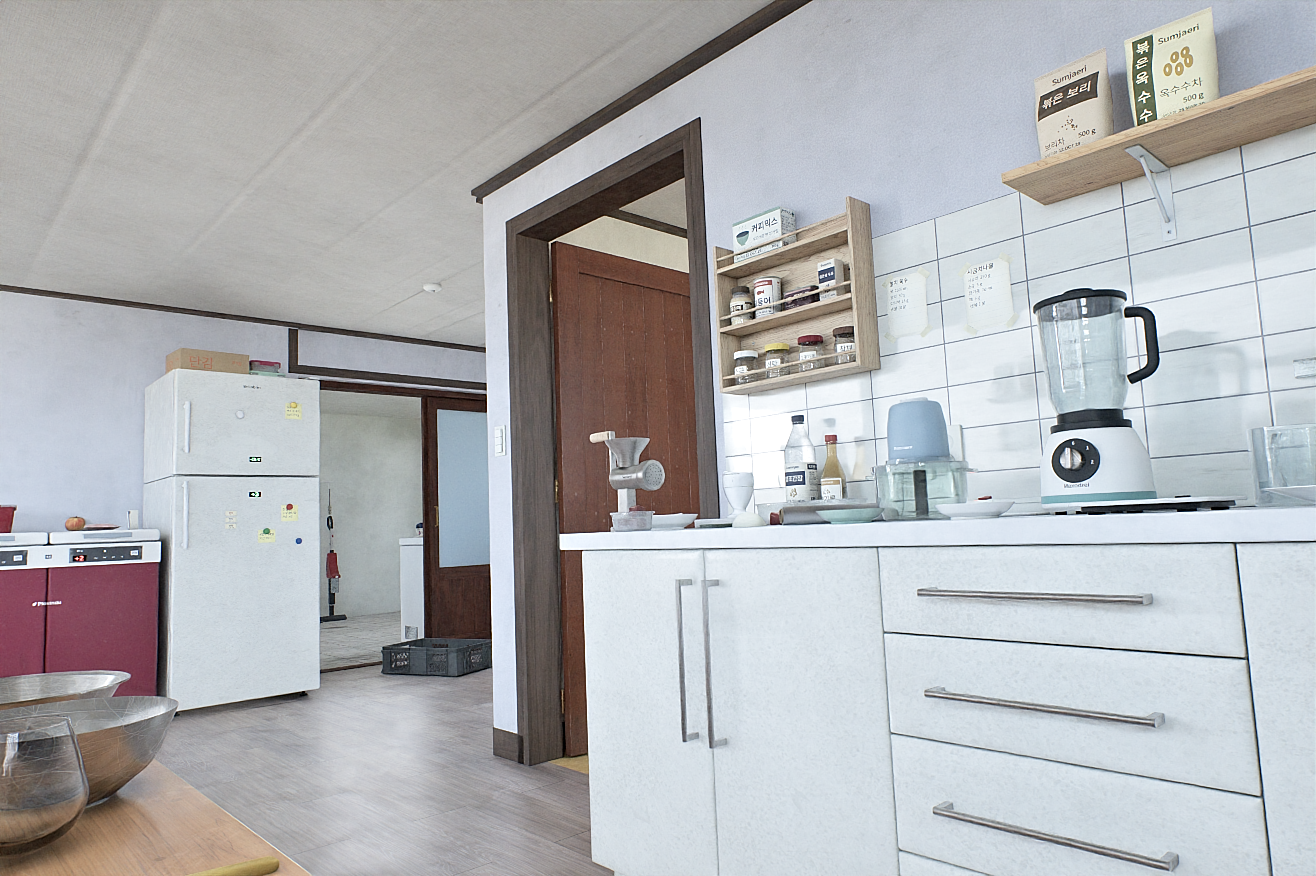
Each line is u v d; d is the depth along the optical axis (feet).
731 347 7.773
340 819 8.496
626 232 12.564
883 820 4.428
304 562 15.327
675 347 12.399
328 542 30.452
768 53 7.767
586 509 10.978
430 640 18.560
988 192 6.142
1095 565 3.702
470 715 13.116
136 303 15.887
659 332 12.208
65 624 12.919
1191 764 3.403
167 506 14.303
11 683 3.549
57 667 12.798
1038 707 3.733
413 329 18.885
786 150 7.564
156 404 15.183
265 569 14.863
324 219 12.190
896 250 6.683
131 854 2.161
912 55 6.651
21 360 14.753
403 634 21.561
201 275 14.492
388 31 7.724
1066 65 5.418
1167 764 3.466
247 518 14.749
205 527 14.284
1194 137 4.841
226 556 14.458
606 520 11.185
